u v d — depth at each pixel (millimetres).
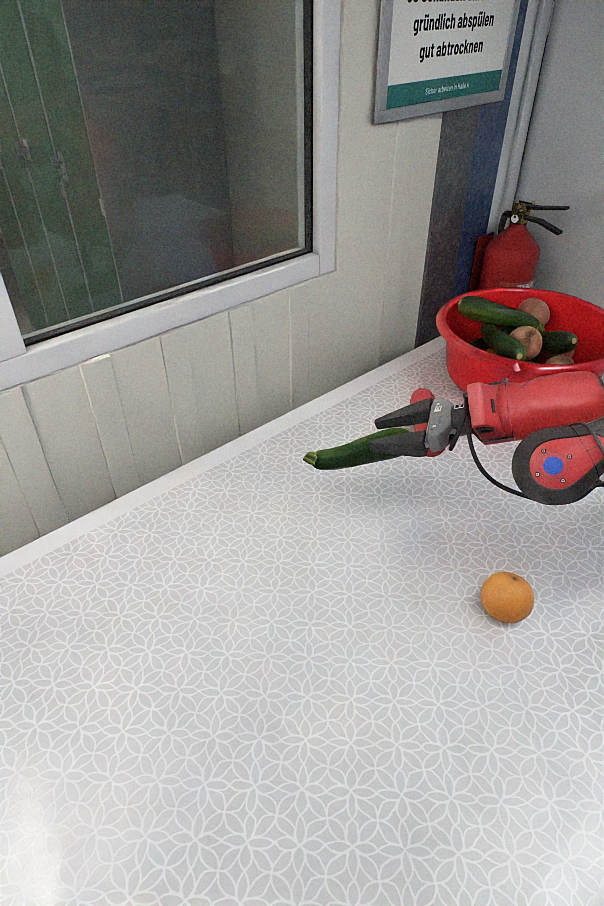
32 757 692
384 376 1364
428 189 1482
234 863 605
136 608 856
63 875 599
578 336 1363
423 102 1304
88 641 813
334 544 952
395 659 788
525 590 797
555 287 1753
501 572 825
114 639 816
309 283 1351
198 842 621
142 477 1277
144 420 1210
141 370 1149
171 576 903
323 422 1221
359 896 582
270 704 740
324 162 1225
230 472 1097
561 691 749
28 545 959
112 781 669
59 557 937
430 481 1071
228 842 620
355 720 722
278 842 620
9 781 671
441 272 1666
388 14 1130
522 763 680
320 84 1136
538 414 830
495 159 1595
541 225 1569
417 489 1054
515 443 1157
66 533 979
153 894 585
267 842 620
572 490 739
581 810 641
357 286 1468
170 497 1045
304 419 1231
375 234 1426
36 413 1041
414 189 1447
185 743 703
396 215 1437
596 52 1433
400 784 663
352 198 1320
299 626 830
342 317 1484
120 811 645
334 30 1099
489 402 835
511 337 1241
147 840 622
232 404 1361
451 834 624
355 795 655
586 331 1342
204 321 1198
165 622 838
